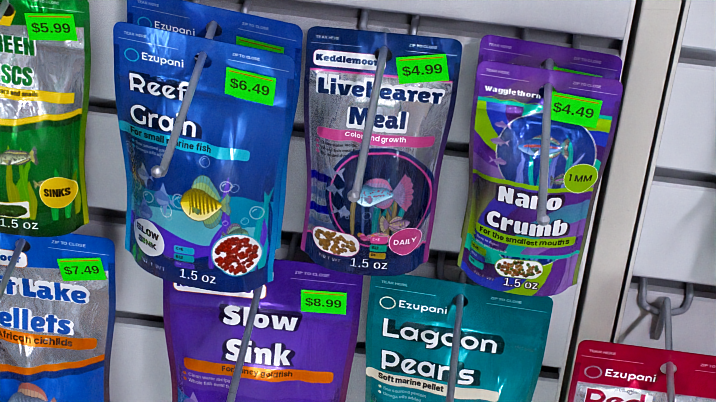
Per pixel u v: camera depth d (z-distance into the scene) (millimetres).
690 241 989
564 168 912
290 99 891
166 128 916
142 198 943
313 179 958
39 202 979
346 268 982
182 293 1013
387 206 954
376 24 927
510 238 936
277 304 1013
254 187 924
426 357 1024
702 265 998
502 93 894
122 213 1039
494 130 908
